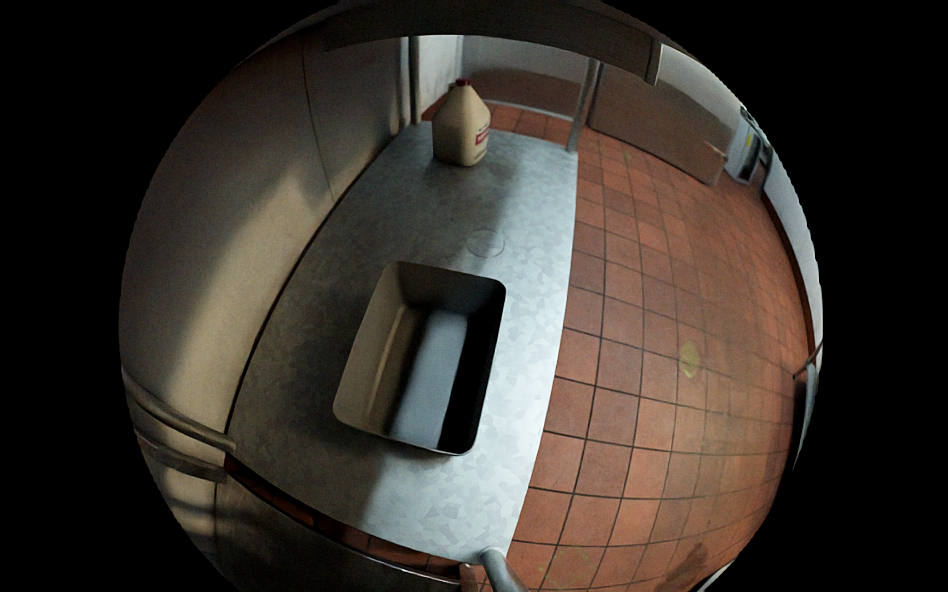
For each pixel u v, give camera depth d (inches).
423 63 38.10
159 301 12.03
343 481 20.70
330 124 26.32
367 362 22.37
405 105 40.67
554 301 28.27
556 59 46.83
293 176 24.75
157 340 12.22
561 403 32.64
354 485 20.65
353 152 33.61
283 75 14.60
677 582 20.09
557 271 29.76
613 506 27.44
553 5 8.00
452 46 44.01
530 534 26.33
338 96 24.65
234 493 18.68
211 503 17.43
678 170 57.68
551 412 32.19
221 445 18.20
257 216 21.91
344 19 9.80
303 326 26.12
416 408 23.56
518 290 28.58
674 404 32.64
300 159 24.57
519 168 36.81
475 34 12.22
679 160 55.70
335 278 28.42
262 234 23.55
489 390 24.55
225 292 20.52
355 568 17.57
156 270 10.94
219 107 9.69
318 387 23.84
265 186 21.34
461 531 19.62
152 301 11.08
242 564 14.43
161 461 9.29
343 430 22.50
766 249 50.74
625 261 41.69
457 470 21.76
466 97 28.56
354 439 22.27
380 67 28.32
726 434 30.41
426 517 19.99
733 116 30.72
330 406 23.24
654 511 26.70
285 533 18.03
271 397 23.04
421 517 19.97
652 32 4.32
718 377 34.27
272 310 28.51
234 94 10.35
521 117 59.57
